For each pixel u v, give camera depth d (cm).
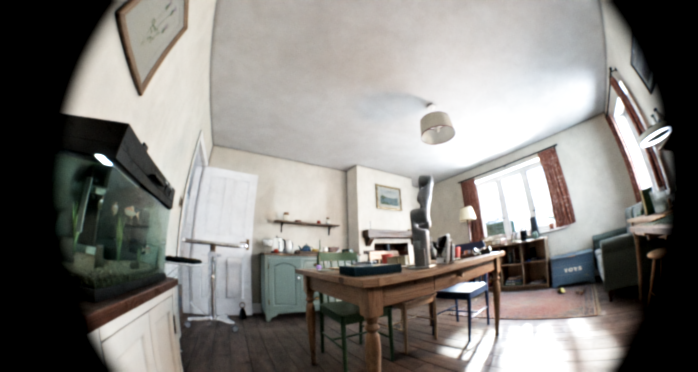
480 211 367.8
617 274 91.1
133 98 48.5
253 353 121.3
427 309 254.6
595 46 96.2
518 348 97.3
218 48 126.4
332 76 178.7
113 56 27.9
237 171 281.1
